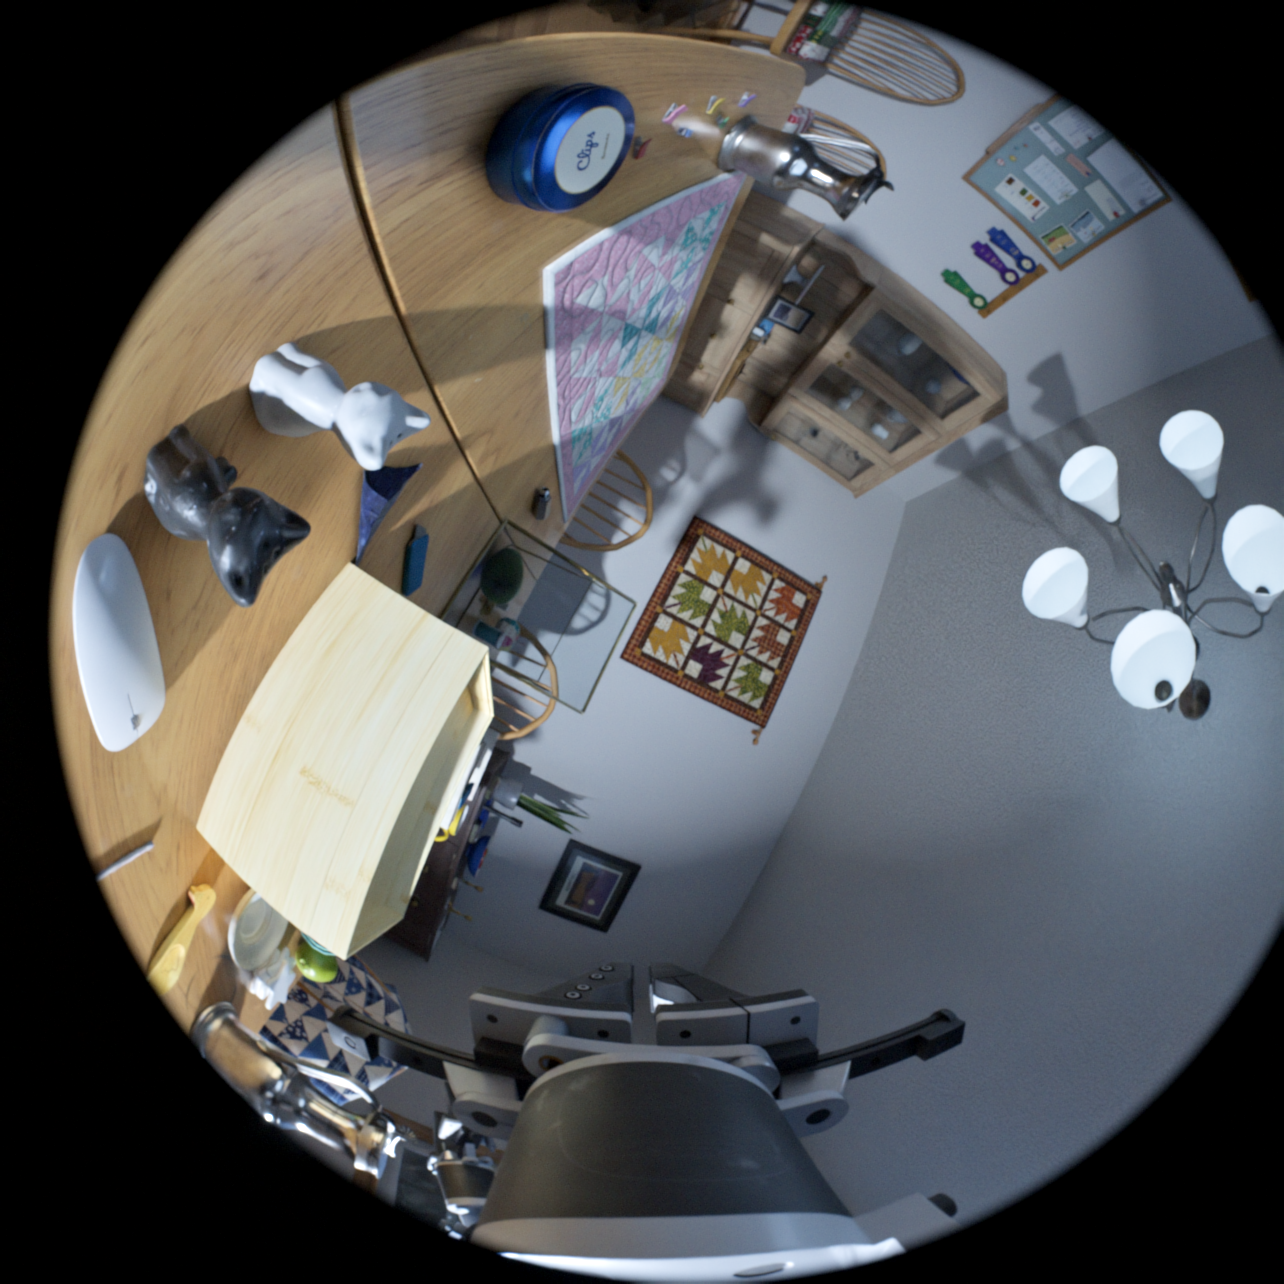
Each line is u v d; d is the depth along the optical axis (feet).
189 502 0.165
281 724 0.547
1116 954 1.303
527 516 2.121
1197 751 1.510
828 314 5.209
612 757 6.754
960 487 7.068
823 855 6.045
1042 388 4.172
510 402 1.192
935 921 3.483
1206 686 1.581
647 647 6.926
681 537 7.391
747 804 7.328
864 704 7.264
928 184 2.187
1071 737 3.121
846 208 0.988
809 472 8.286
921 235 3.056
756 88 0.465
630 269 1.205
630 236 0.987
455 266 0.506
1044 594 2.062
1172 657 1.058
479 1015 0.195
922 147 1.644
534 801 5.636
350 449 0.339
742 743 7.394
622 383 2.235
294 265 0.171
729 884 7.100
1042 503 4.716
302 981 0.890
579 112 0.241
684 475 7.506
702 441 7.669
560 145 0.305
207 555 0.302
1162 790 1.761
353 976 1.281
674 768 7.024
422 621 0.829
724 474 7.731
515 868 6.072
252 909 0.449
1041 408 4.519
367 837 0.562
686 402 7.266
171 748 0.246
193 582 0.281
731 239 3.476
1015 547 5.093
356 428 0.328
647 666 6.898
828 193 0.946
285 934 0.629
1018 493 5.329
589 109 0.244
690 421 7.640
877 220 3.158
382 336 0.477
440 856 4.532
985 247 2.607
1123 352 2.463
